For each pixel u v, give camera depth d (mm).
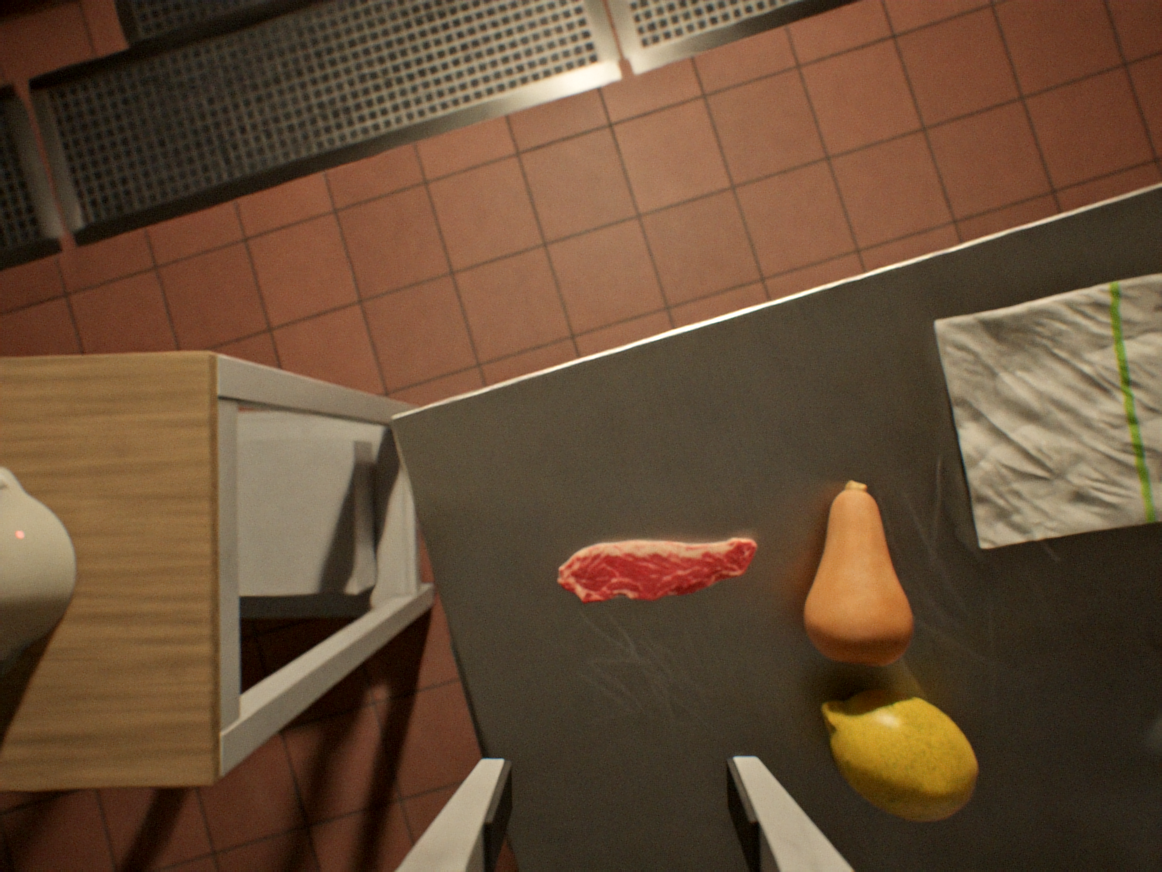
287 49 1477
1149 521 496
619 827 510
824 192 1415
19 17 1507
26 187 1494
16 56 1505
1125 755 495
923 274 513
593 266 1432
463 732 1413
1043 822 496
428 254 1449
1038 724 498
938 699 502
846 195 1413
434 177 1454
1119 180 1389
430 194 1453
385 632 1102
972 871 497
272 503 1192
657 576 504
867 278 515
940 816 444
